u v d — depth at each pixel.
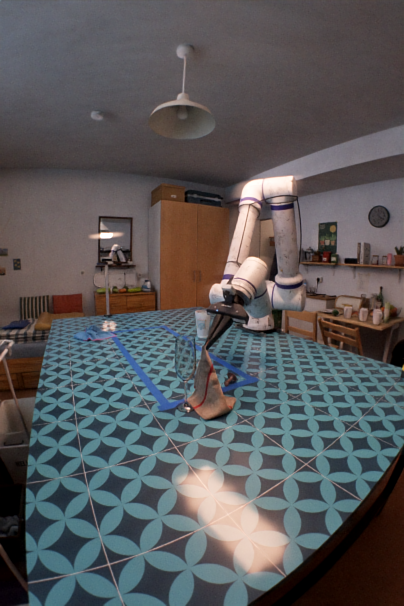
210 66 1.168
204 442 0.520
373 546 0.647
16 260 2.570
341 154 2.025
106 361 0.971
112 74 1.180
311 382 0.805
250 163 2.782
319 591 0.511
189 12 0.749
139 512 0.321
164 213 2.862
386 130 1.573
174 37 0.919
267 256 4.501
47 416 0.556
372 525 0.759
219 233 3.266
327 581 0.546
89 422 0.561
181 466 0.441
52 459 0.410
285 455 0.465
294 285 1.258
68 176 2.734
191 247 3.094
